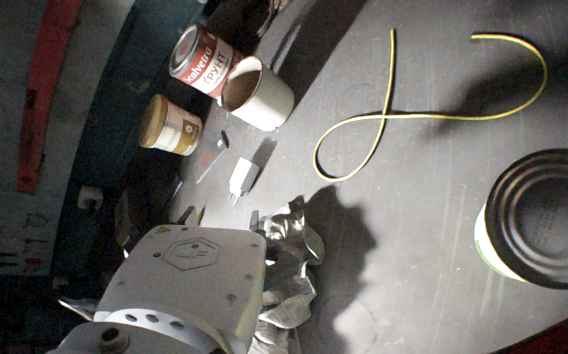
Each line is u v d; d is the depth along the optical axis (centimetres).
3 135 45.0
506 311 15.9
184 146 52.6
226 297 12.9
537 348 58.0
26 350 101.8
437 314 19.9
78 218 82.3
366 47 27.3
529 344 60.1
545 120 14.5
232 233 18.7
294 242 30.3
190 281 13.6
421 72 22.5
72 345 7.8
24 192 56.4
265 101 31.5
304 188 32.3
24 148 47.0
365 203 26.2
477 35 18.0
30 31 32.2
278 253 20.6
